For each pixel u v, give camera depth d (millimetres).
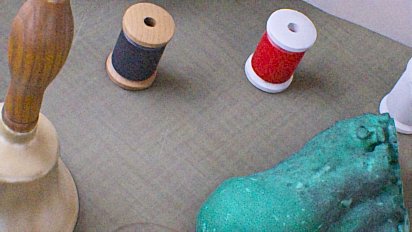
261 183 600
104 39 678
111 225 609
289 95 695
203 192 637
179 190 633
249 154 661
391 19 57
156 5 647
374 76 724
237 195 594
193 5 714
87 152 630
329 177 605
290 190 597
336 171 607
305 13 737
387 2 53
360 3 57
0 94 635
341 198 607
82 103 648
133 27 632
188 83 678
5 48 654
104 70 665
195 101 672
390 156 646
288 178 603
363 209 617
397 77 729
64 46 490
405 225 638
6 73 644
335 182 604
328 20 740
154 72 664
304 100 696
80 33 676
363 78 720
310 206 598
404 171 687
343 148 621
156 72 670
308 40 664
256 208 591
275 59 670
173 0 711
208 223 592
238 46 705
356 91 712
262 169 658
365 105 708
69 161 624
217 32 707
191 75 682
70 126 637
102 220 609
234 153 658
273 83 686
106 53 673
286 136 676
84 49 670
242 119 674
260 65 680
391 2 52
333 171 608
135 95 662
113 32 683
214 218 590
